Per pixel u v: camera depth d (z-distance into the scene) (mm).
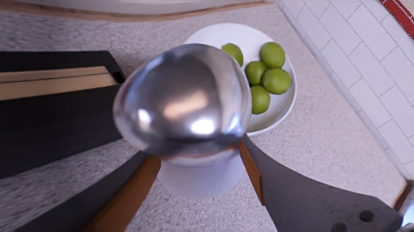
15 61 253
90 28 386
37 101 239
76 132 257
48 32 362
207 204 329
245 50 542
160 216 295
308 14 709
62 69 249
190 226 304
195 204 320
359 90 672
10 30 350
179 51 58
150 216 291
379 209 57
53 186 280
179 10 544
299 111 570
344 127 624
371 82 637
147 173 70
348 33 636
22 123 229
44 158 274
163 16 524
